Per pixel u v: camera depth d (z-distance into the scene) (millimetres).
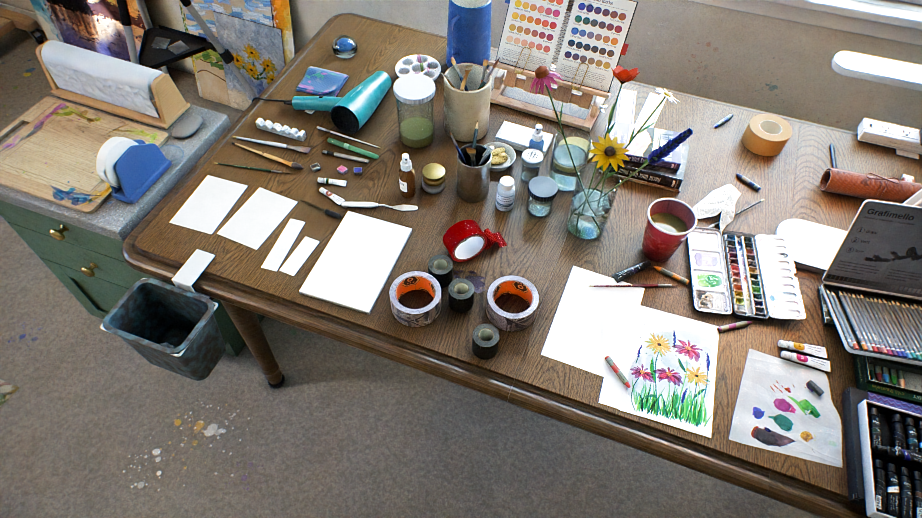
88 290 1805
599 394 1116
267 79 2554
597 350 1170
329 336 1198
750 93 1959
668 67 1989
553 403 1112
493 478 1775
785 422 1093
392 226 1330
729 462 1061
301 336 2038
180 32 2295
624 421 1098
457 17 1528
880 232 1176
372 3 2209
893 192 1381
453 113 1445
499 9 2046
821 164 1489
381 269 1261
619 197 1410
